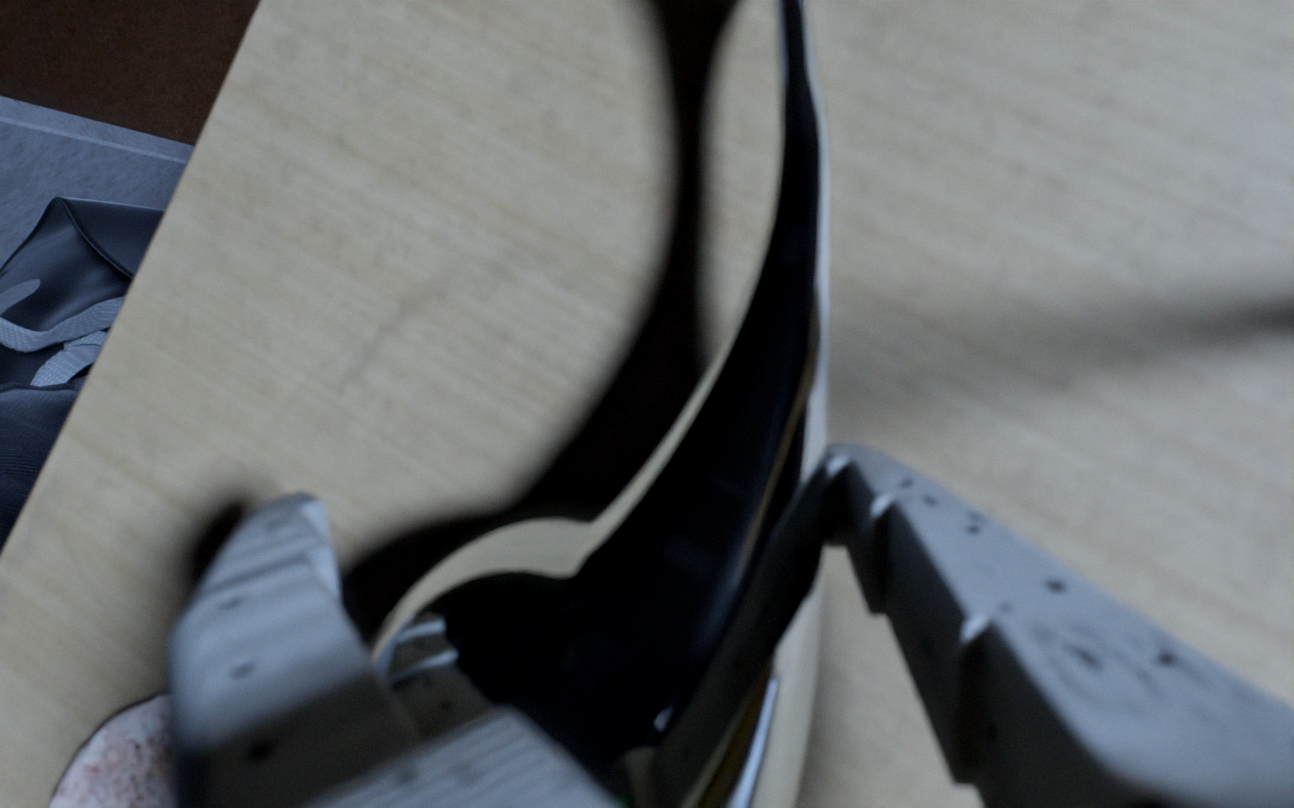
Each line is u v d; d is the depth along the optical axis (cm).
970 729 8.2
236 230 15.2
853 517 10.5
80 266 73.1
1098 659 7.3
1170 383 11.6
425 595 10.0
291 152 15.0
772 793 9.4
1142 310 11.7
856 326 12.6
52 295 74.4
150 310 15.6
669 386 13.2
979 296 12.2
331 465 14.6
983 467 12.1
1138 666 7.2
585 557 9.8
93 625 15.6
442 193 14.3
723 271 13.1
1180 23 11.7
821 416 10.2
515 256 13.9
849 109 12.7
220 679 7.3
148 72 107.2
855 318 12.6
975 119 12.3
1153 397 11.6
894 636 9.7
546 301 13.8
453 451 14.1
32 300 73.9
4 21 112.5
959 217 12.3
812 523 10.0
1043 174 12.0
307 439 14.7
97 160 65.2
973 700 8.1
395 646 9.6
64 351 61.8
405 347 14.4
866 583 10.1
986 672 7.8
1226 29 11.6
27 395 54.3
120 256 63.5
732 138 13.1
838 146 12.7
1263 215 11.4
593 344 13.6
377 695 7.0
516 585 9.5
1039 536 11.9
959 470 12.2
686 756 8.8
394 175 14.5
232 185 15.3
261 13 15.3
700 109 13.3
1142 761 6.2
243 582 8.5
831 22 12.8
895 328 12.5
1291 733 6.5
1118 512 11.7
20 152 60.8
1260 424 11.3
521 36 14.1
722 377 10.2
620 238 13.5
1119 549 11.7
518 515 13.8
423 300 14.3
